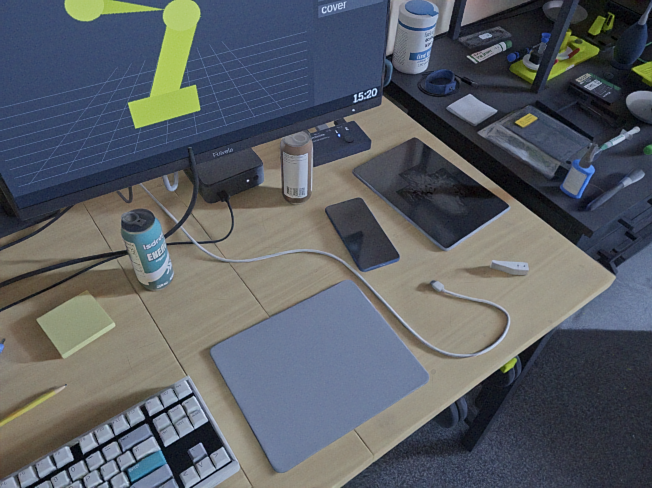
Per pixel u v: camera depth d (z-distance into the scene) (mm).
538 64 1220
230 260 868
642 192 1008
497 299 843
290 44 723
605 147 1075
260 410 713
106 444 664
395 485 1383
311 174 918
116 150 695
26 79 591
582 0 1481
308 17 711
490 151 1069
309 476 665
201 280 846
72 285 832
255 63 715
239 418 708
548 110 1149
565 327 1702
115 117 667
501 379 997
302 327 795
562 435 1482
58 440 683
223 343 774
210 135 750
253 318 805
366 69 814
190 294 829
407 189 982
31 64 584
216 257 870
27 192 672
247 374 745
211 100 717
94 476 627
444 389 744
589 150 927
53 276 842
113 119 667
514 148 1061
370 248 889
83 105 638
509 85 1216
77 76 615
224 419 707
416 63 1208
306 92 785
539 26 1386
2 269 847
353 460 679
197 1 628
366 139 1039
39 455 671
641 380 1596
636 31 1209
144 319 798
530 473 1415
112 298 820
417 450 1441
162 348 769
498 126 1075
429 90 1187
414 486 1383
